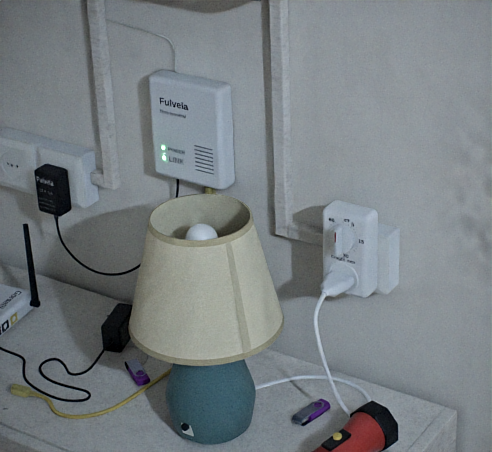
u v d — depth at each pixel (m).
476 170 1.597
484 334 1.693
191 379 1.661
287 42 1.666
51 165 1.946
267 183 1.789
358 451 1.626
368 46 1.609
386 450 1.678
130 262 2.006
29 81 1.964
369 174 1.688
